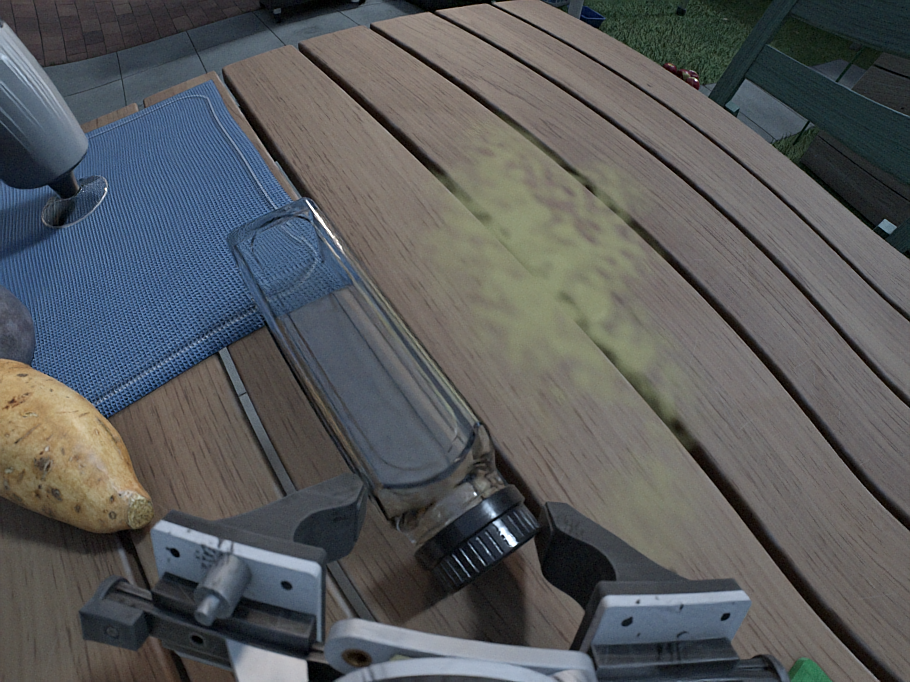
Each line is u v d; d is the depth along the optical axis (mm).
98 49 1951
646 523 193
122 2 2317
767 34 625
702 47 2354
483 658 77
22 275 239
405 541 184
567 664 78
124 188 284
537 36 443
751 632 165
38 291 233
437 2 2111
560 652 82
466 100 354
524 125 340
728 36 2580
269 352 225
